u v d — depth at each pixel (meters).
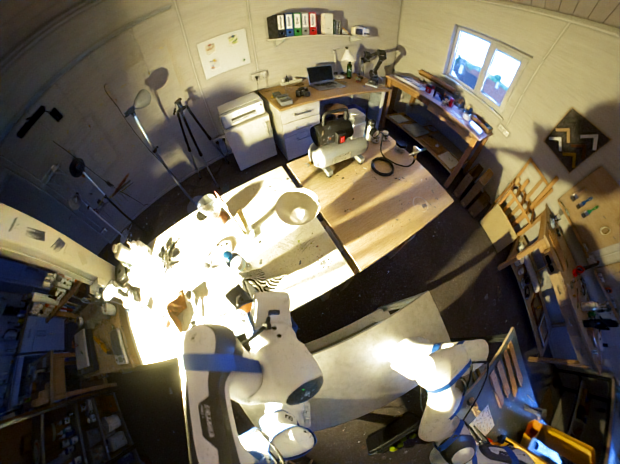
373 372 0.573
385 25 1.229
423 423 0.222
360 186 0.827
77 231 0.997
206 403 0.104
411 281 1.479
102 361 0.338
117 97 0.603
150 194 1.850
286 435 0.220
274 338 0.267
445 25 0.698
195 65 0.999
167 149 1.595
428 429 0.192
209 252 0.704
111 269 0.563
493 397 0.306
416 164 0.898
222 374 0.147
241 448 0.071
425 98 1.442
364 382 0.555
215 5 0.475
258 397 0.186
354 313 1.391
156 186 1.843
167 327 0.523
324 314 1.397
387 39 1.491
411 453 0.549
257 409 0.489
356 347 0.630
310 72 1.563
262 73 1.497
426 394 0.677
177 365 1.098
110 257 1.590
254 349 0.267
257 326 0.289
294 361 0.222
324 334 1.324
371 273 1.531
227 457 0.050
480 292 1.345
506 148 1.184
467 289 1.384
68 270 0.226
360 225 0.742
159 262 0.681
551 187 0.669
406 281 1.482
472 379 0.649
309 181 0.845
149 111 1.056
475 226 1.689
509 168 1.273
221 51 1.020
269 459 0.154
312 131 0.694
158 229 1.777
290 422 0.329
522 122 0.743
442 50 1.079
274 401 0.183
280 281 0.653
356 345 0.634
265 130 1.737
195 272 0.665
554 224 0.635
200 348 0.162
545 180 0.727
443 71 1.358
